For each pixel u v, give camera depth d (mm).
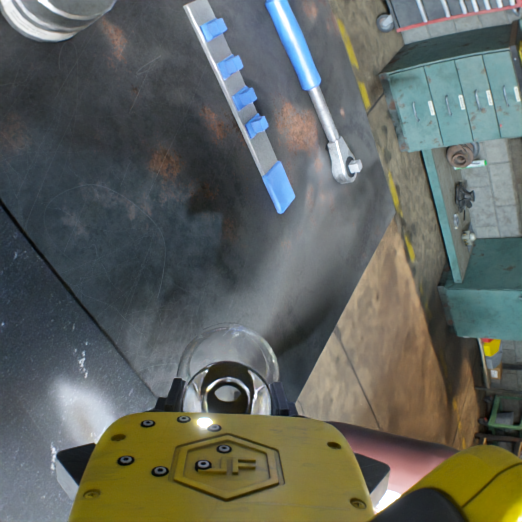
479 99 2528
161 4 376
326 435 177
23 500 278
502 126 2556
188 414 186
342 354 2388
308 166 558
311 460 157
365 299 2614
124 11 347
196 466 147
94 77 328
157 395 372
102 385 330
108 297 337
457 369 4145
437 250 3674
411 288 3199
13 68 278
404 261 3098
